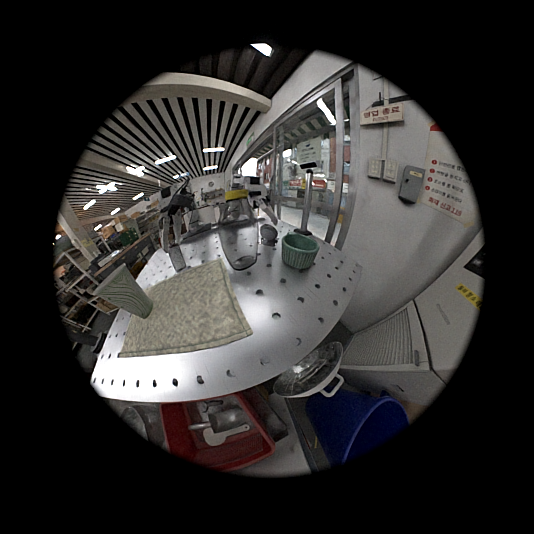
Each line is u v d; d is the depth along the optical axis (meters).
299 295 0.151
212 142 0.610
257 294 0.166
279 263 0.218
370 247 0.336
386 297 0.235
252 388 0.116
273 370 0.057
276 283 0.173
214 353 0.065
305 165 0.197
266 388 0.219
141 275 0.121
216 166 2.016
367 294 0.388
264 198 0.227
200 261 0.215
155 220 1.981
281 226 0.437
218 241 0.307
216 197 3.771
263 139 0.599
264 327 0.108
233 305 0.128
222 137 0.561
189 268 0.190
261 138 0.569
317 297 0.146
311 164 0.176
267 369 0.058
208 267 0.192
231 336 0.089
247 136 0.657
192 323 0.088
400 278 0.148
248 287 0.163
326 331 0.094
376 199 0.189
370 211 0.259
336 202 0.462
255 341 0.091
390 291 0.211
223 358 0.062
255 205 0.241
